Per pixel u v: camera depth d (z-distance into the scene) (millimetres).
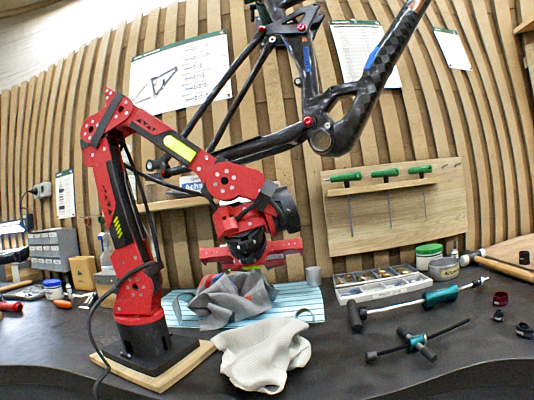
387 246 866
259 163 958
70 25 1179
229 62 992
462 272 637
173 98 999
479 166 856
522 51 831
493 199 852
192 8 1003
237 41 975
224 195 422
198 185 924
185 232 985
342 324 534
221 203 530
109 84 1042
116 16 1124
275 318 434
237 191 424
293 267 939
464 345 301
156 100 1008
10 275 1000
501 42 836
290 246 514
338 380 335
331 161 944
